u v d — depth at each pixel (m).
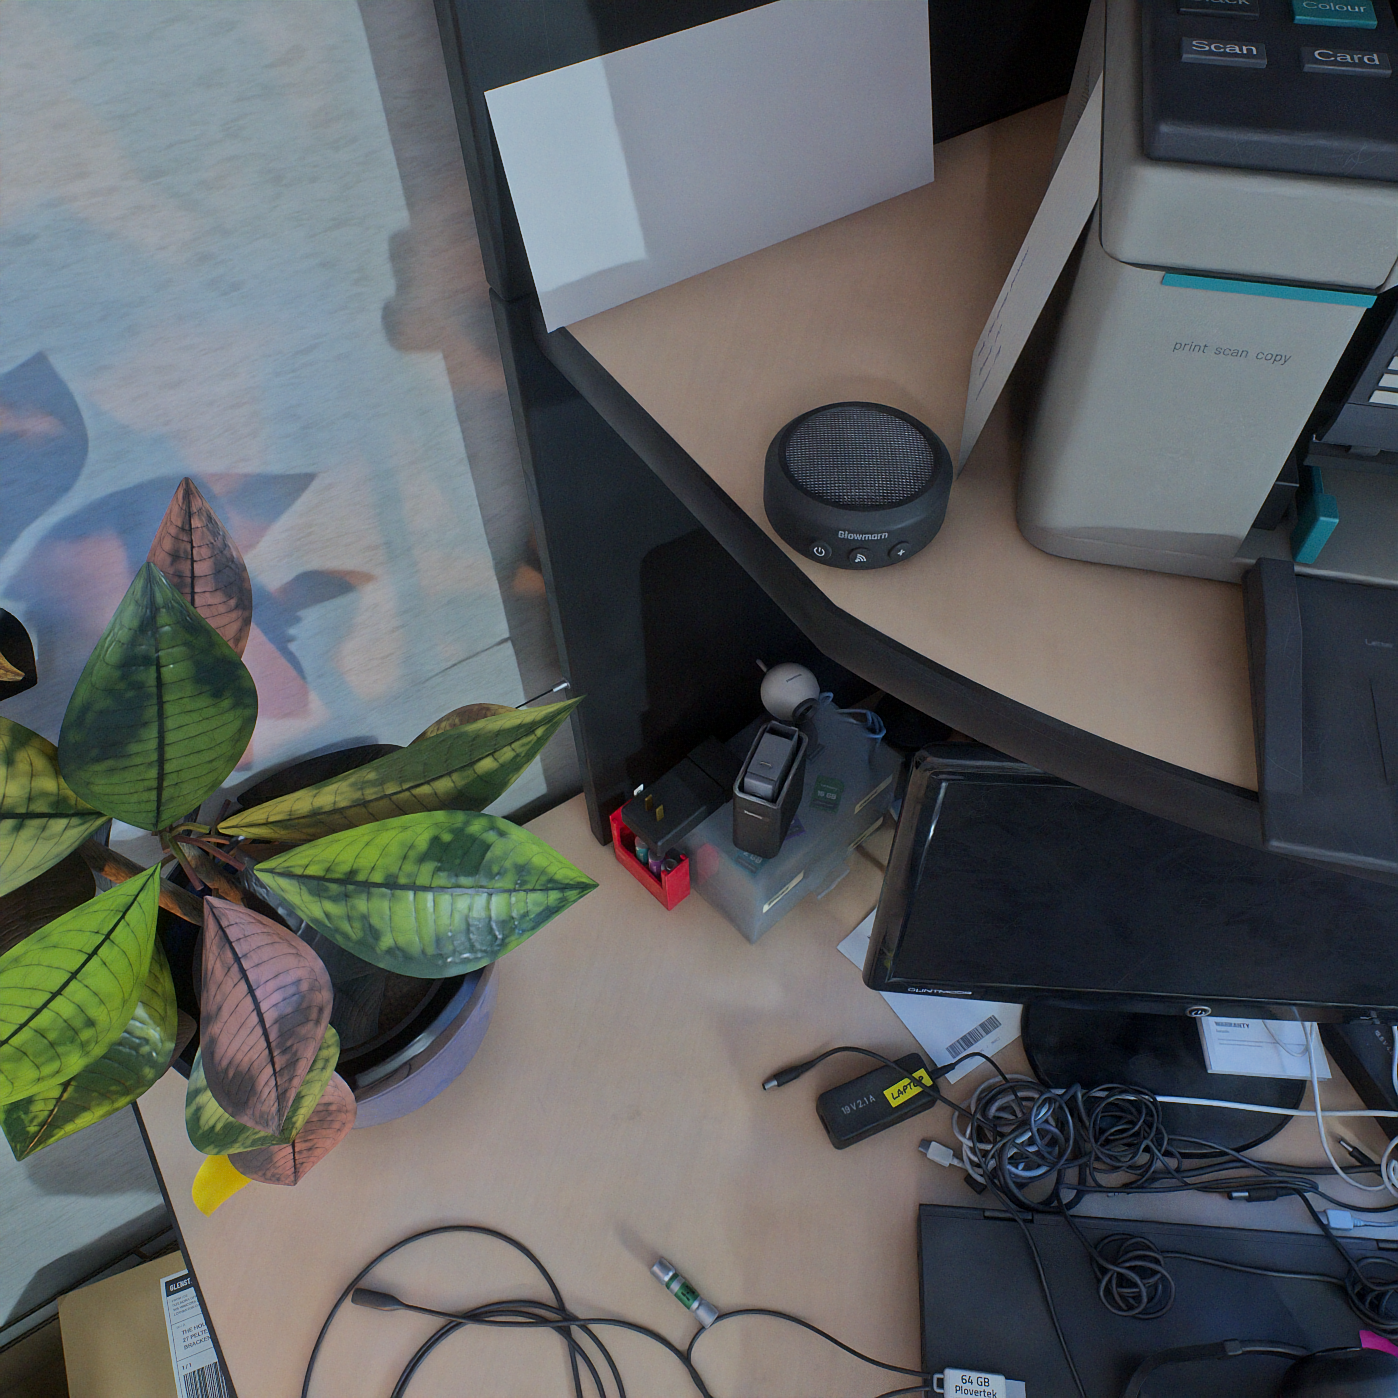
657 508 0.715
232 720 0.444
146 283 0.527
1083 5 0.624
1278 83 0.319
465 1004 0.695
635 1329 0.762
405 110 0.539
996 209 0.592
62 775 0.409
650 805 0.862
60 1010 0.440
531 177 0.496
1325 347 0.343
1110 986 0.789
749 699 0.952
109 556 0.614
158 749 0.433
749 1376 0.748
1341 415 0.372
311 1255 0.797
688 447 0.484
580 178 0.507
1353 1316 0.718
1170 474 0.393
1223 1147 0.815
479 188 0.504
